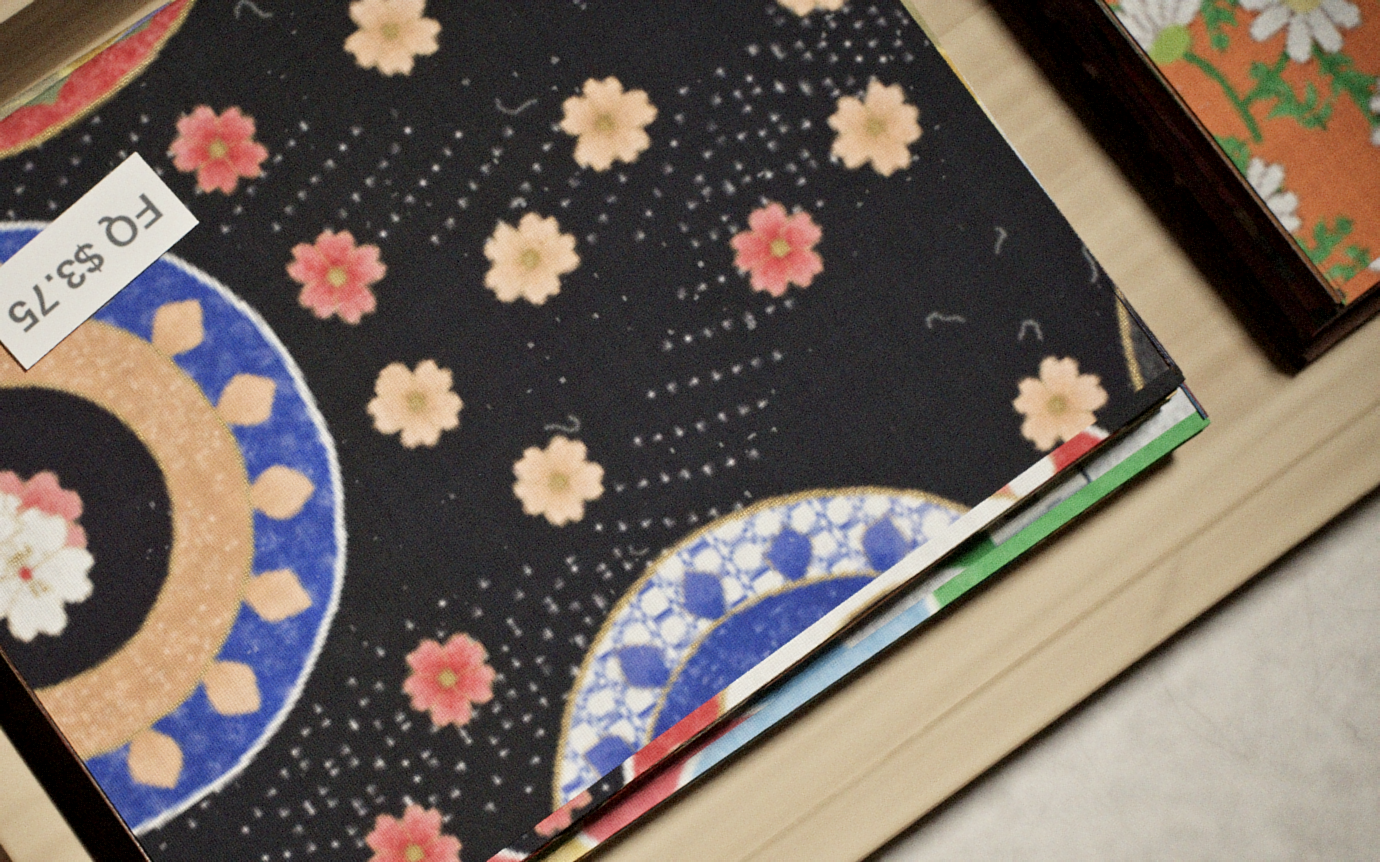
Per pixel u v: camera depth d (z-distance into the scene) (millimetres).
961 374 451
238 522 447
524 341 451
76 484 448
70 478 449
